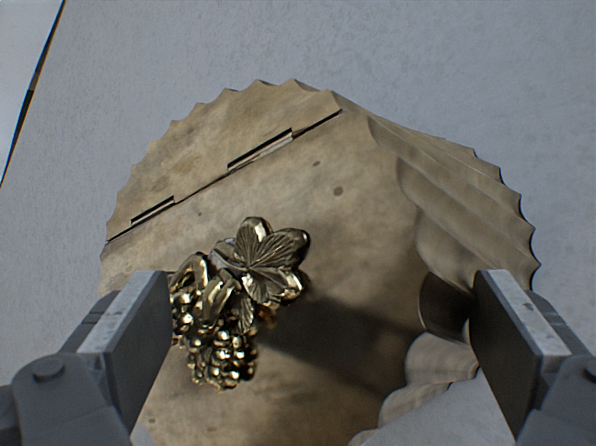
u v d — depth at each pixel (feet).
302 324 0.396
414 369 0.364
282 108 0.417
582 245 0.521
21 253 1.392
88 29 1.193
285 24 0.794
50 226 1.286
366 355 0.359
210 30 0.909
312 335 0.390
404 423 0.642
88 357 0.317
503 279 0.392
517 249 0.500
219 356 0.423
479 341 0.410
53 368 0.288
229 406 0.446
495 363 0.373
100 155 1.140
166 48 0.993
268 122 0.427
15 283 1.411
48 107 1.315
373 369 0.355
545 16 0.550
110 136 1.115
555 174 0.539
